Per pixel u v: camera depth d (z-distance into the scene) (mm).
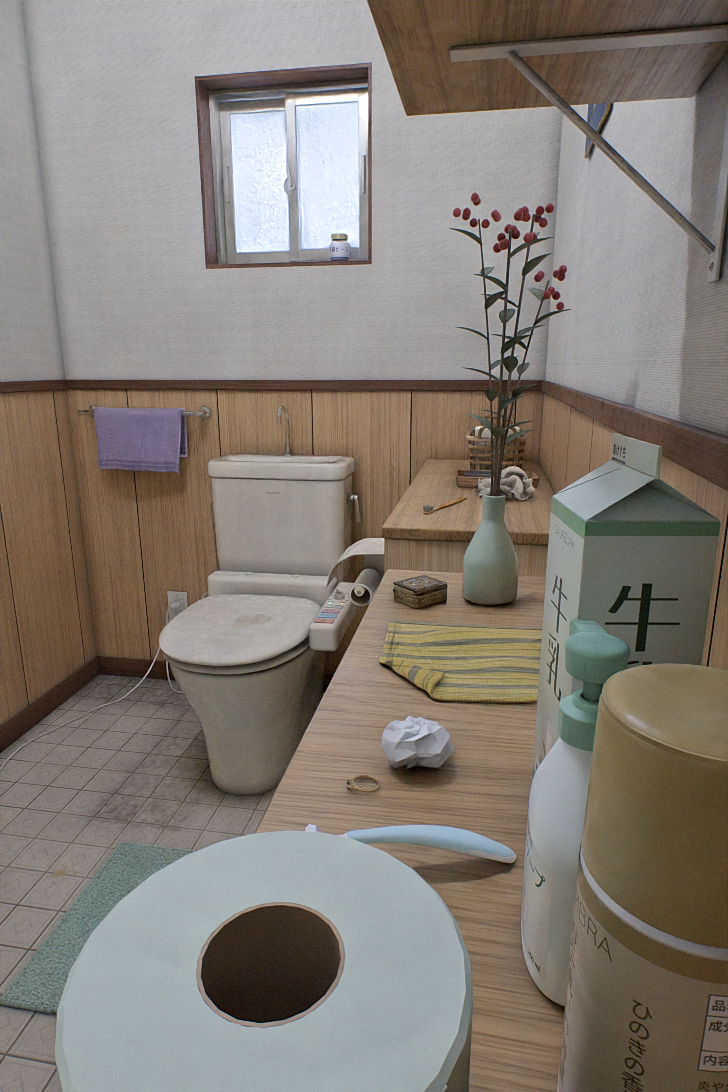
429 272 2010
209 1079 166
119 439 2227
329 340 2111
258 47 1938
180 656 1607
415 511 1380
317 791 476
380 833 397
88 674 2489
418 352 2073
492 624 780
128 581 2454
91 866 1584
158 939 207
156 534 2387
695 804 166
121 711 2292
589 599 378
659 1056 185
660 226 679
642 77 534
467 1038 182
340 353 2115
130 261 2158
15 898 1489
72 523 2374
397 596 854
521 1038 301
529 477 1637
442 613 815
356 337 2095
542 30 458
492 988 326
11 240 2015
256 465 2026
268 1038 176
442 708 590
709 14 438
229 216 2188
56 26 2019
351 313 2079
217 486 2072
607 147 485
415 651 703
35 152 2102
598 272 1073
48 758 2019
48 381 2195
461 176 1930
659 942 178
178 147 2045
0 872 1566
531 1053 295
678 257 607
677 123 631
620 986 189
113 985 192
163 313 2182
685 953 175
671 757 168
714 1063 181
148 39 1984
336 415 2167
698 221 552
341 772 498
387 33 462
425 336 2058
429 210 1967
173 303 2168
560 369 1593
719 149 507
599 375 1019
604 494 384
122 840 1670
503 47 476
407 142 1932
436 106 593
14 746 2083
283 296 2102
